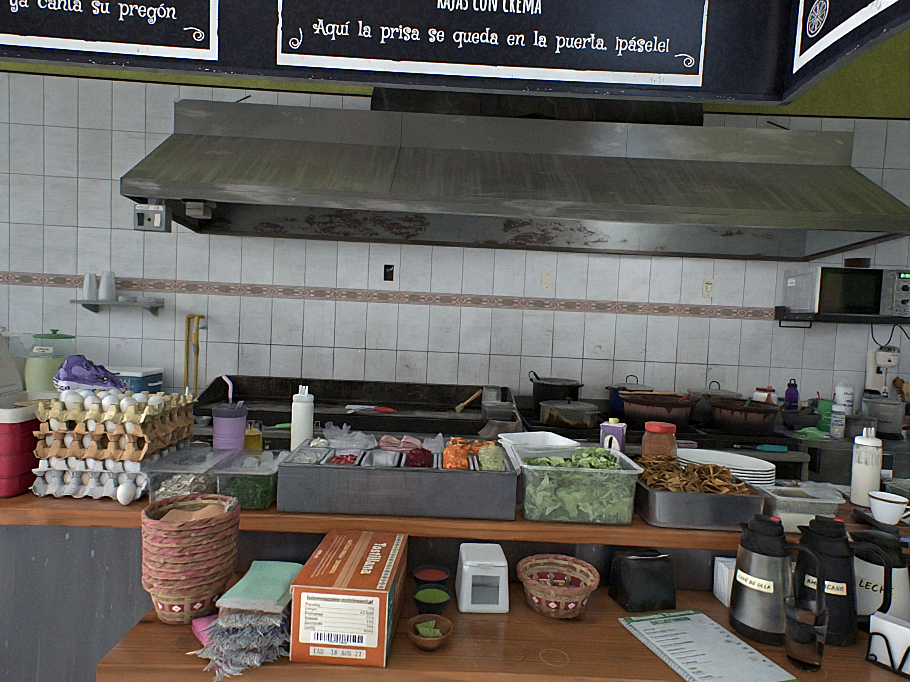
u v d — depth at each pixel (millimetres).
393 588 1217
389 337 3726
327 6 2026
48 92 3630
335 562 1264
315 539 1528
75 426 1597
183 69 2024
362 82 2040
